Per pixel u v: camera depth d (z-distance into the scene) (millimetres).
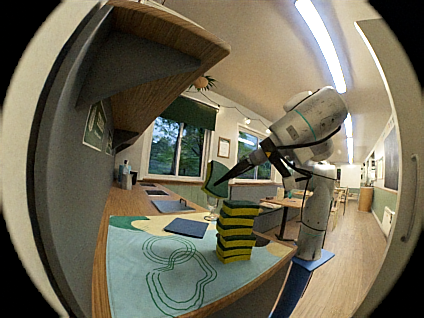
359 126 2361
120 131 799
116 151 1404
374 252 995
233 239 322
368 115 1763
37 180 62
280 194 2165
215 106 2264
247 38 1111
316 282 944
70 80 83
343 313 390
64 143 105
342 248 1475
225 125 2495
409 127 182
